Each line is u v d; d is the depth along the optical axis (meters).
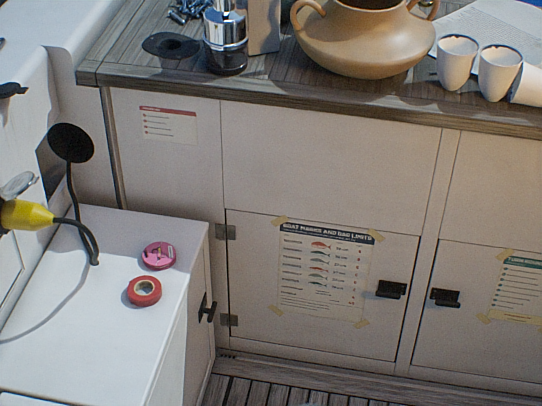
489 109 1.407
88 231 1.325
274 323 1.906
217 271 1.818
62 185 1.661
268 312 1.882
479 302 1.720
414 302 1.758
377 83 1.466
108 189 1.711
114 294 1.510
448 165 1.487
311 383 1.931
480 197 1.523
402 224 1.610
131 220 1.669
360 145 1.497
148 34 1.595
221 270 1.813
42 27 1.537
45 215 1.306
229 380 1.937
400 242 1.646
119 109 1.553
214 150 1.577
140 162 1.638
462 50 1.441
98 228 1.649
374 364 1.936
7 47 1.478
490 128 1.395
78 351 1.404
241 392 1.909
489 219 1.555
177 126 1.553
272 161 1.566
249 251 1.754
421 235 1.622
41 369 1.372
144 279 1.515
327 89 1.446
